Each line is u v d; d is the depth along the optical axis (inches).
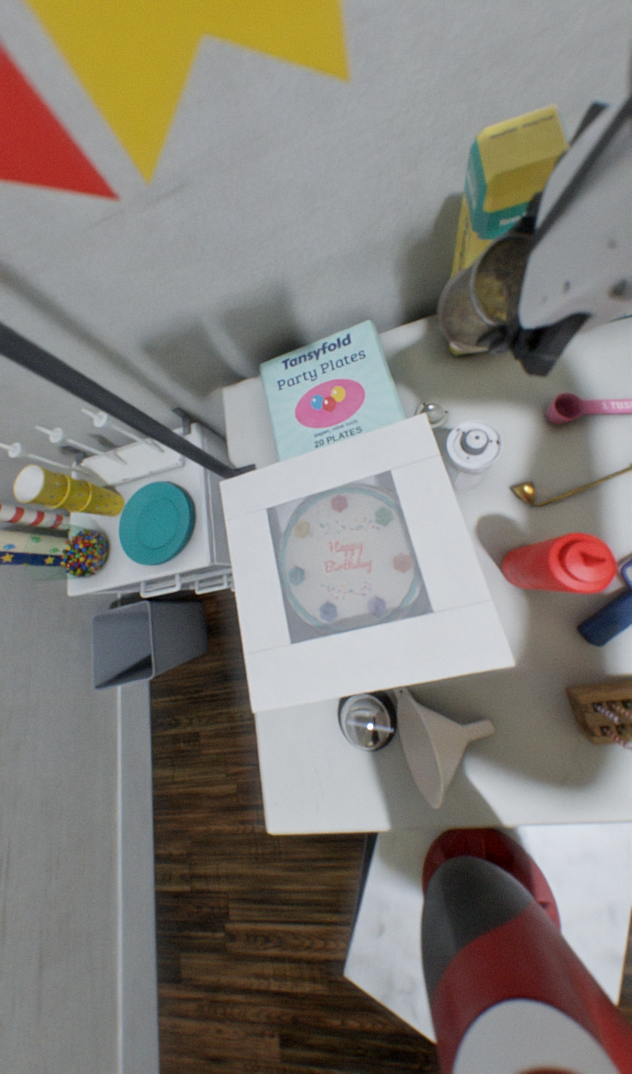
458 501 18.94
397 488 14.92
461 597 13.27
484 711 16.41
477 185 12.27
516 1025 7.25
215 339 21.94
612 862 19.57
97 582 28.09
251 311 20.37
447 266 19.82
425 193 15.82
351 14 10.52
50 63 10.38
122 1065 37.50
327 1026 37.81
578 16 11.40
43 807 36.34
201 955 42.62
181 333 21.00
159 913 45.01
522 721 15.93
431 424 19.95
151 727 51.17
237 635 50.87
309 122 12.73
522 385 19.45
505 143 11.81
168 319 19.87
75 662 43.20
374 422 19.66
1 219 13.88
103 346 20.88
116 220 14.64
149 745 50.45
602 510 17.00
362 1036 36.84
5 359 20.50
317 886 41.03
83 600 46.18
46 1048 32.19
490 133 12.08
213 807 46.23
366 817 16.71
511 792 15.44
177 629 45.64
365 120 12.97
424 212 16.64
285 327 22.03
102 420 22.59
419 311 22.79
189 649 46.97
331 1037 37.50
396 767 16.85
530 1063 6.64
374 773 17.04
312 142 13.31
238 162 13.49
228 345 22.64
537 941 9.36
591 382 18.50
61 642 42.09
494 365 20.15
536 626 16.63
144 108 5.22
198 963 42.51
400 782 16.66
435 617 13.36
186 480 28.04
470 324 11.21
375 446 15.64
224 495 17.20
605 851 19.75
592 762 14.94
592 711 14.42
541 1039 6.97
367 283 19.95
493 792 15.62
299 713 18.63
